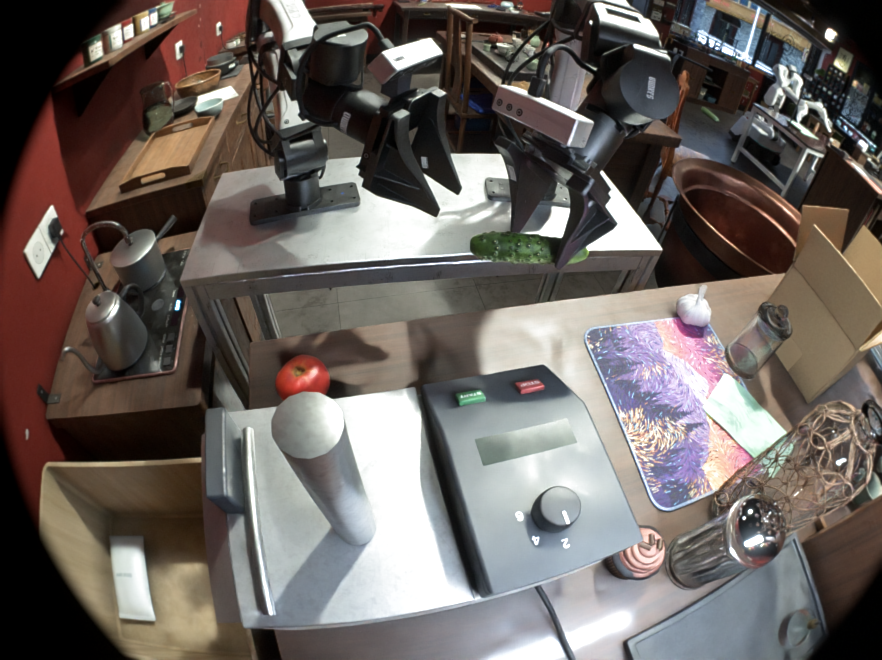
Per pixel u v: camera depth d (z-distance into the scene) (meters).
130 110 0.962
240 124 1.300
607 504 0.286
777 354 0.635
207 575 0.547
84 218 0.766
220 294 0.617
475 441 0.310
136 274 0.729
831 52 4.393
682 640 0.329
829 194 2.356
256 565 0.244
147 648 0.366
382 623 0.340
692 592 0.375
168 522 0.590
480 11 3.343
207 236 0.641
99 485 0.474
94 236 0.830
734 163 3.610
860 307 0.436
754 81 4.754
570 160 0.357
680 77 1.917
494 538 0.264
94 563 0.438
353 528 0.241
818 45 4.497
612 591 0.380
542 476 0.297
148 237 0.752
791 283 0.584
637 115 0.313
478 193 0.790
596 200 0.367
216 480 0.254
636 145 1.817
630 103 0.304
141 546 0.522
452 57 2.441
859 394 0.599
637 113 0.308
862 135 4.500
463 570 0.279
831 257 0.475
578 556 0.259
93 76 0.590
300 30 0.430
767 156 3.823
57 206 0.623
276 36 0.463
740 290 0.739
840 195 2.248
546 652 0.332
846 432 0.271
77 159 0.688
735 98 4.926
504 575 0.247
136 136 1.047
